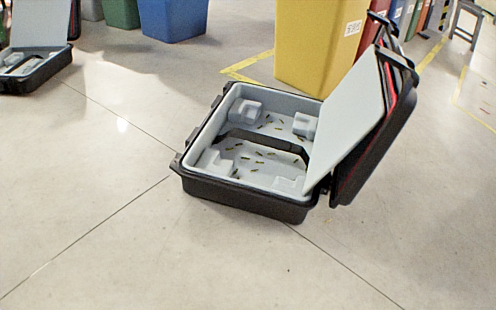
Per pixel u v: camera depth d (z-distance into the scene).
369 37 1.210
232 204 0.855
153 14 1.475
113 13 1.680
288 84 1.281
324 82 1.151
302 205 0.759
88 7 1.801
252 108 1.078
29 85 1.259
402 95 0.473
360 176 0.642
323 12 0.951
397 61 0.489
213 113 0.986
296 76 1.224
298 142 1.024
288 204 0.762
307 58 1.131
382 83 0.650
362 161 0.601
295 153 0.917
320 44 1.048
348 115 0.721
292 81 1.255
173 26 1.470
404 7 1.426
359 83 0.748
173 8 1.391
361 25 1.060
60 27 1.357
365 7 0.992
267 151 0.994
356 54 1.282
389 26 0.656
